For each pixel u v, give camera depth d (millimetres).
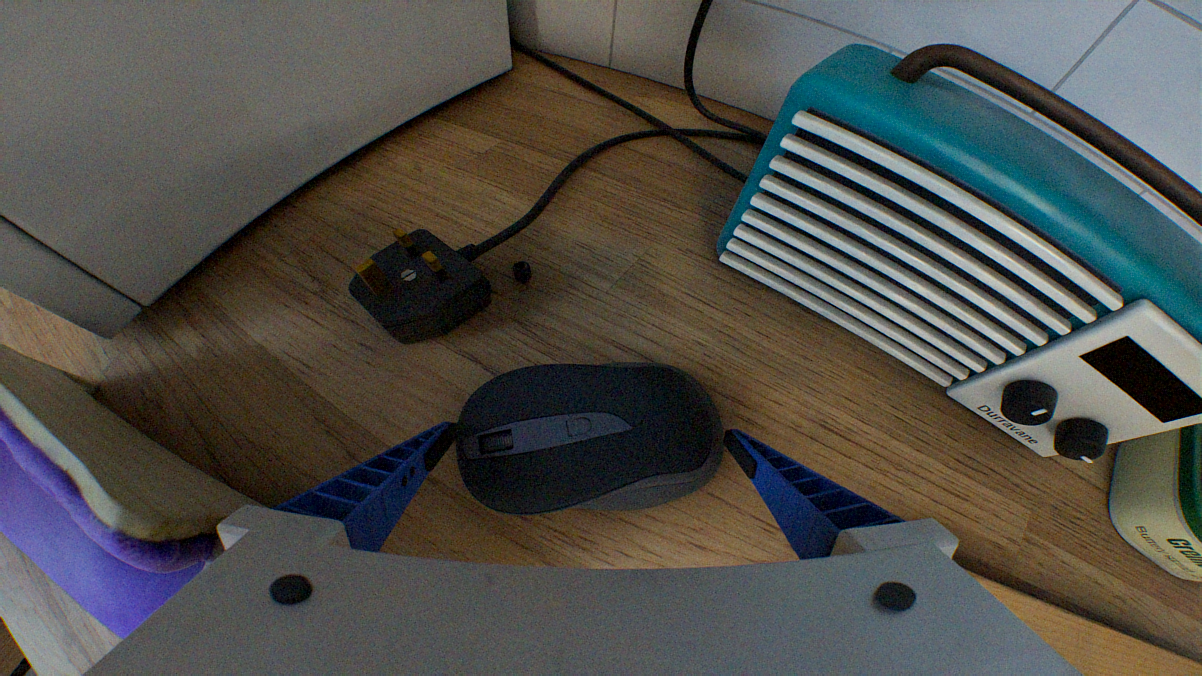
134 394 172
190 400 174
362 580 54
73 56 86
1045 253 103
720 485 173
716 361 202
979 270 125
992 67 98
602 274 222
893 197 126
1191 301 84
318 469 165
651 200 251
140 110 123
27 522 94
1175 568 133
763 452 145
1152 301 91
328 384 185
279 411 176
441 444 144
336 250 223
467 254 201
